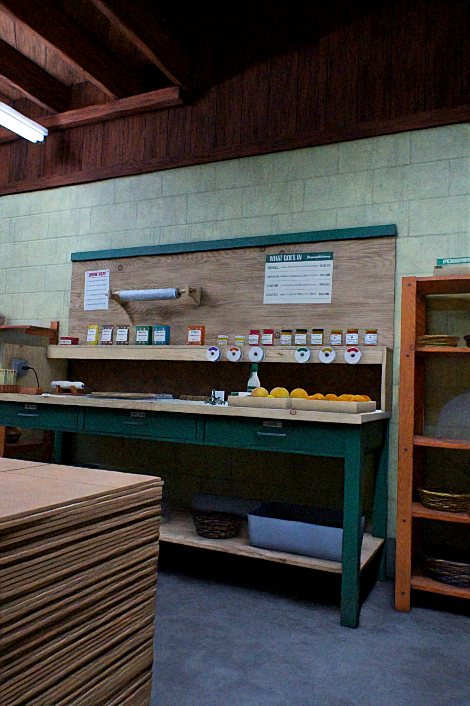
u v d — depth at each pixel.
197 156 3.560
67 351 3.641
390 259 2.979
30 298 4.130
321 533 2.419
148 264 3.668
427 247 2.915
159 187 3.698
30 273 4.151
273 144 3.330
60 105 4.071
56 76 4.008
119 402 2.774
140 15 3.149
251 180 3.401
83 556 0.883
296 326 3.182
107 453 3.712
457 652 2.058
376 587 2.711
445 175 2.904
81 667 0.888
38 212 4.164
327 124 3.277
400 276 2.964
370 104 3.173
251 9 3.566
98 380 3.778
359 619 2.321
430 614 2.405
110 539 0.942
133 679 1.016
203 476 3.384
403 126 2.999
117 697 0.973
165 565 2.911
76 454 3.825
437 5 3.051
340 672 1.877
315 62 3.342
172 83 3.792
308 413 2.343
